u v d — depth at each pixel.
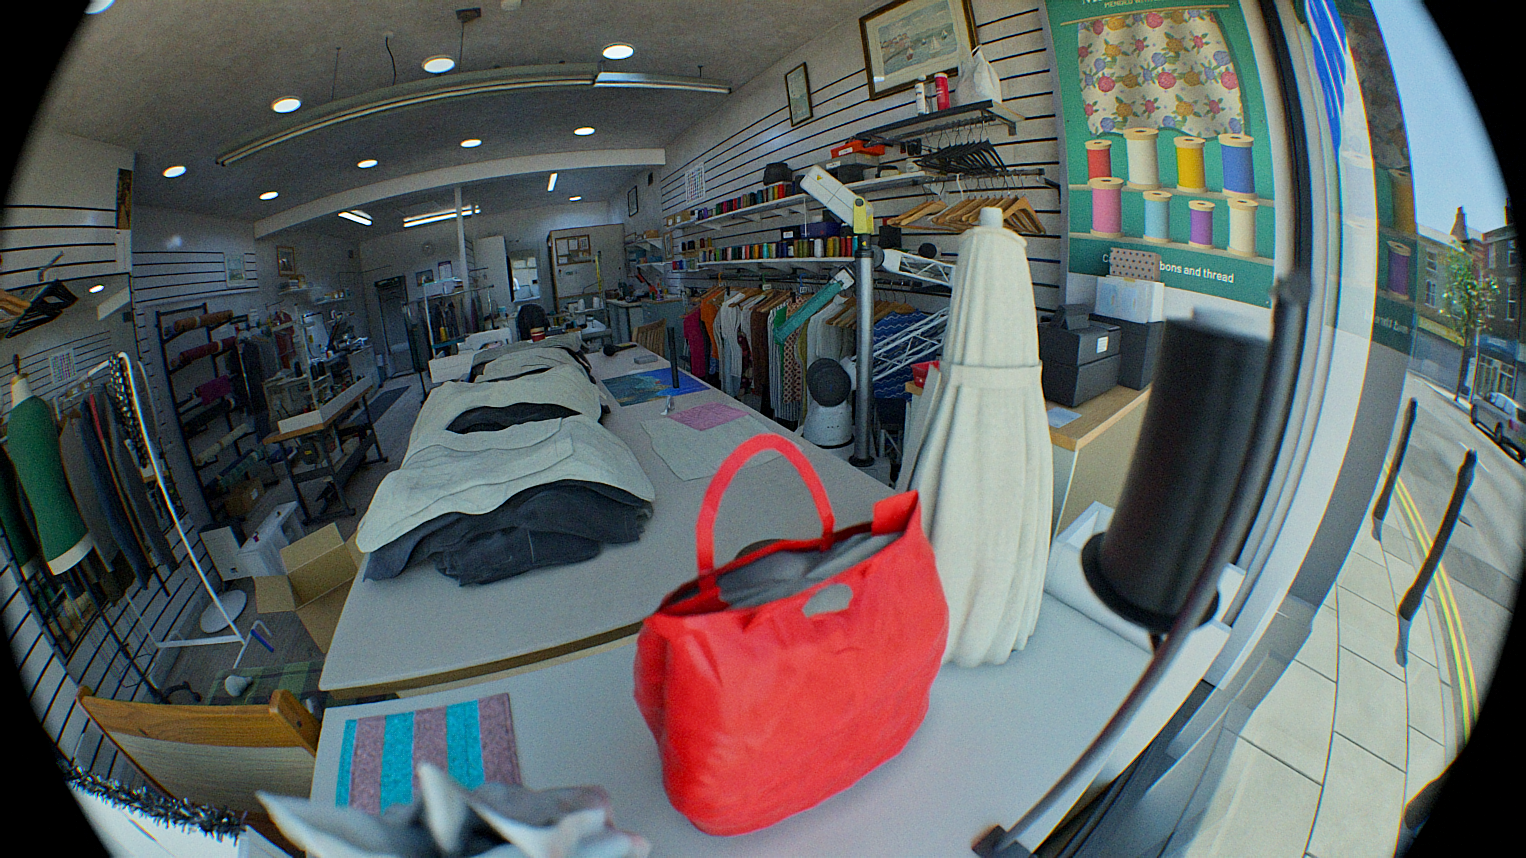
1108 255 1.149
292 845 0.266
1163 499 0.167
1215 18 0.454
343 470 2.324
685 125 4.041
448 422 1.086
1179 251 0.914
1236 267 0.749
